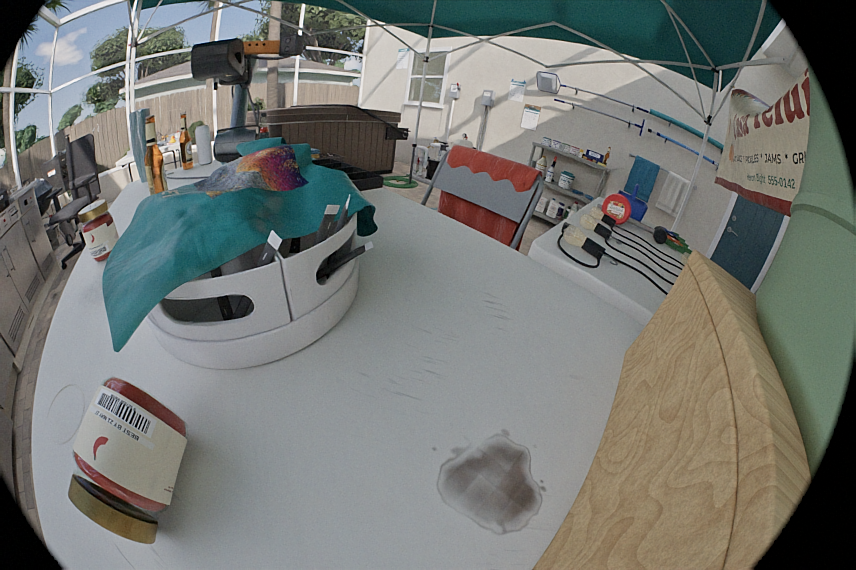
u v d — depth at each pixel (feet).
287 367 0.684
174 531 0.231
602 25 3.712
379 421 0.597
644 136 6.131
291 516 0.366
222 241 0.511
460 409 0.648
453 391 0.695
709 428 0.174
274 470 0.443
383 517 0.401
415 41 11.154
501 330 0.921
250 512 0.346
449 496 0.451
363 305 0.949
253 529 0.316
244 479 0.404
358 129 10.004
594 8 3.204
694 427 0.212
